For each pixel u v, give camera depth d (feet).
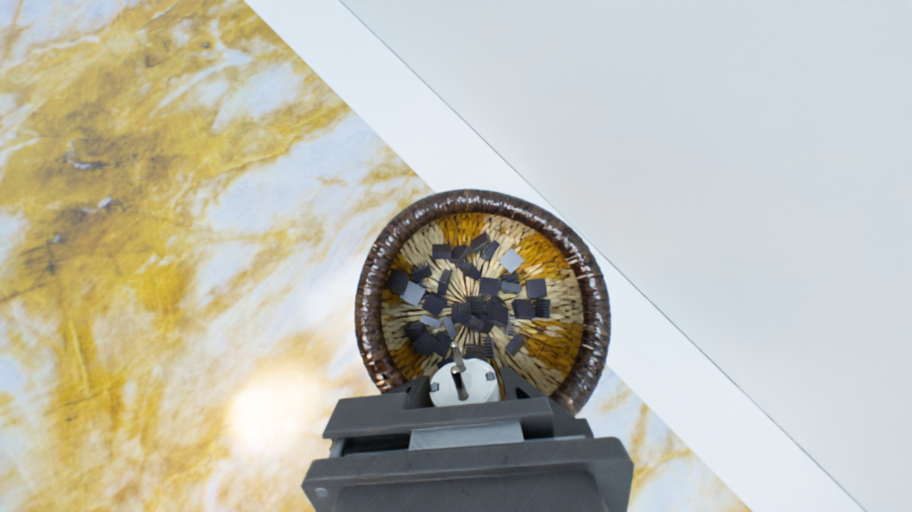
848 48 0.370
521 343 0.942
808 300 0.642
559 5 0.591
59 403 0.950
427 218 0.759
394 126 1.151
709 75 0.493
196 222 1.056
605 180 0.835
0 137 1.067
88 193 1.052
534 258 1.003
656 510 0.989
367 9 1.118
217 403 0.972
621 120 0.669
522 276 1.037
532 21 0.659
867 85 0.379
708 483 1.010
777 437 1.048
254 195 1.081
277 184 1.091
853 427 0.801
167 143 1.093
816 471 1.037
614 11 0.529
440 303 0.950
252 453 0.956
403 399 0.379
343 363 1.010
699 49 0.478
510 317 1.012
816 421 0.892
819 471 1.037
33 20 1.140
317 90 1.154
